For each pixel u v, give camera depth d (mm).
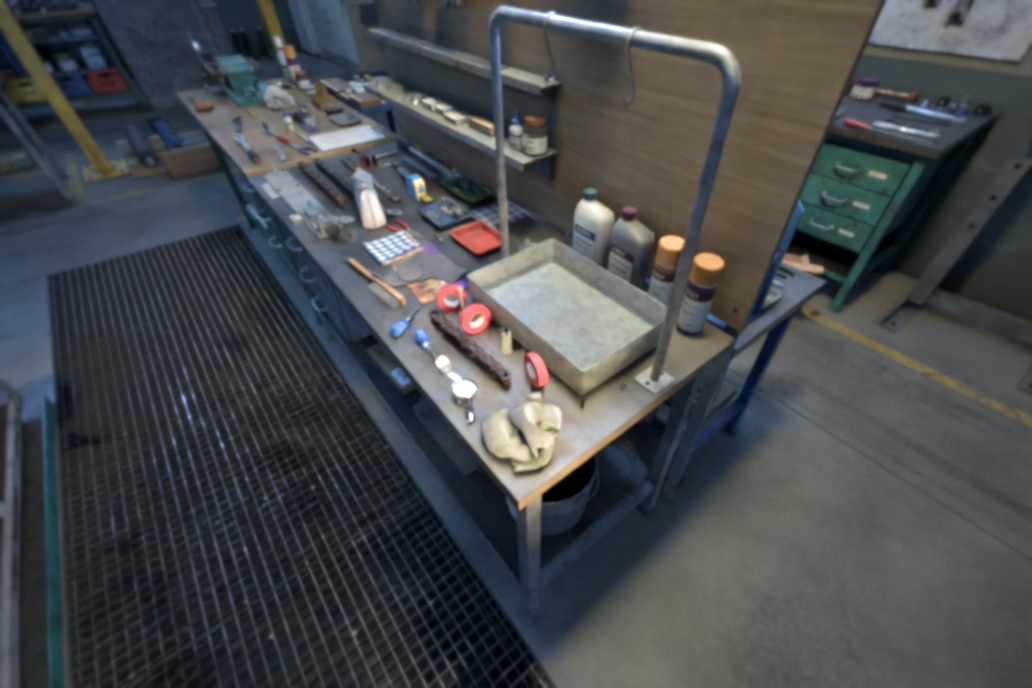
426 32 1594
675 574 1531
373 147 2071
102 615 1486
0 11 3197
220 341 2420
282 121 2339
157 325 2501
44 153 3689
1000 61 2168
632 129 1093
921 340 2375
